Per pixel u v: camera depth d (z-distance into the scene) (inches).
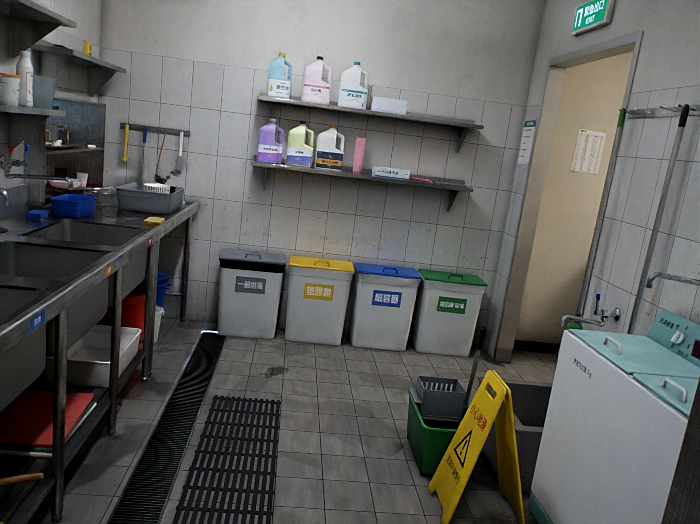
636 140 106.31
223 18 150.04
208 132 155.75
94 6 142.34
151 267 118.95
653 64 103.55
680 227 91.77
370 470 101.62
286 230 163.03
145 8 148.07
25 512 70.22
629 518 68.47
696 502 51.67
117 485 88.79
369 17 152.83
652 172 100.51
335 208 162.82
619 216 109.22
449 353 163.78
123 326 127.85
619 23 116.50
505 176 164.75
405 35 154.50
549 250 170.47
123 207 133.68
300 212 162.27
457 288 159.12
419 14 153.66
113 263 86.85
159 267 162.39
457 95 158.90
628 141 108.87
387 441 112.31
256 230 162.36
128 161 155.69
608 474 73.59
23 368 65.52
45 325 70.47
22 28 103.37
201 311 166.02
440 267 168.92
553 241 169.98
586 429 79.81
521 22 156.17
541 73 152.72
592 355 80.27
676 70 96.91
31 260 93.41
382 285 157.39
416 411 104.64
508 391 85.70
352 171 160.46
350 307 169.32
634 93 108.56
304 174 160.13
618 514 70.66
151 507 84.98
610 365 75.73
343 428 115.19
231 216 160.98
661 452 64.12
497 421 94.17
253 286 154.73
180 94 153.14
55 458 77.15
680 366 77.03
